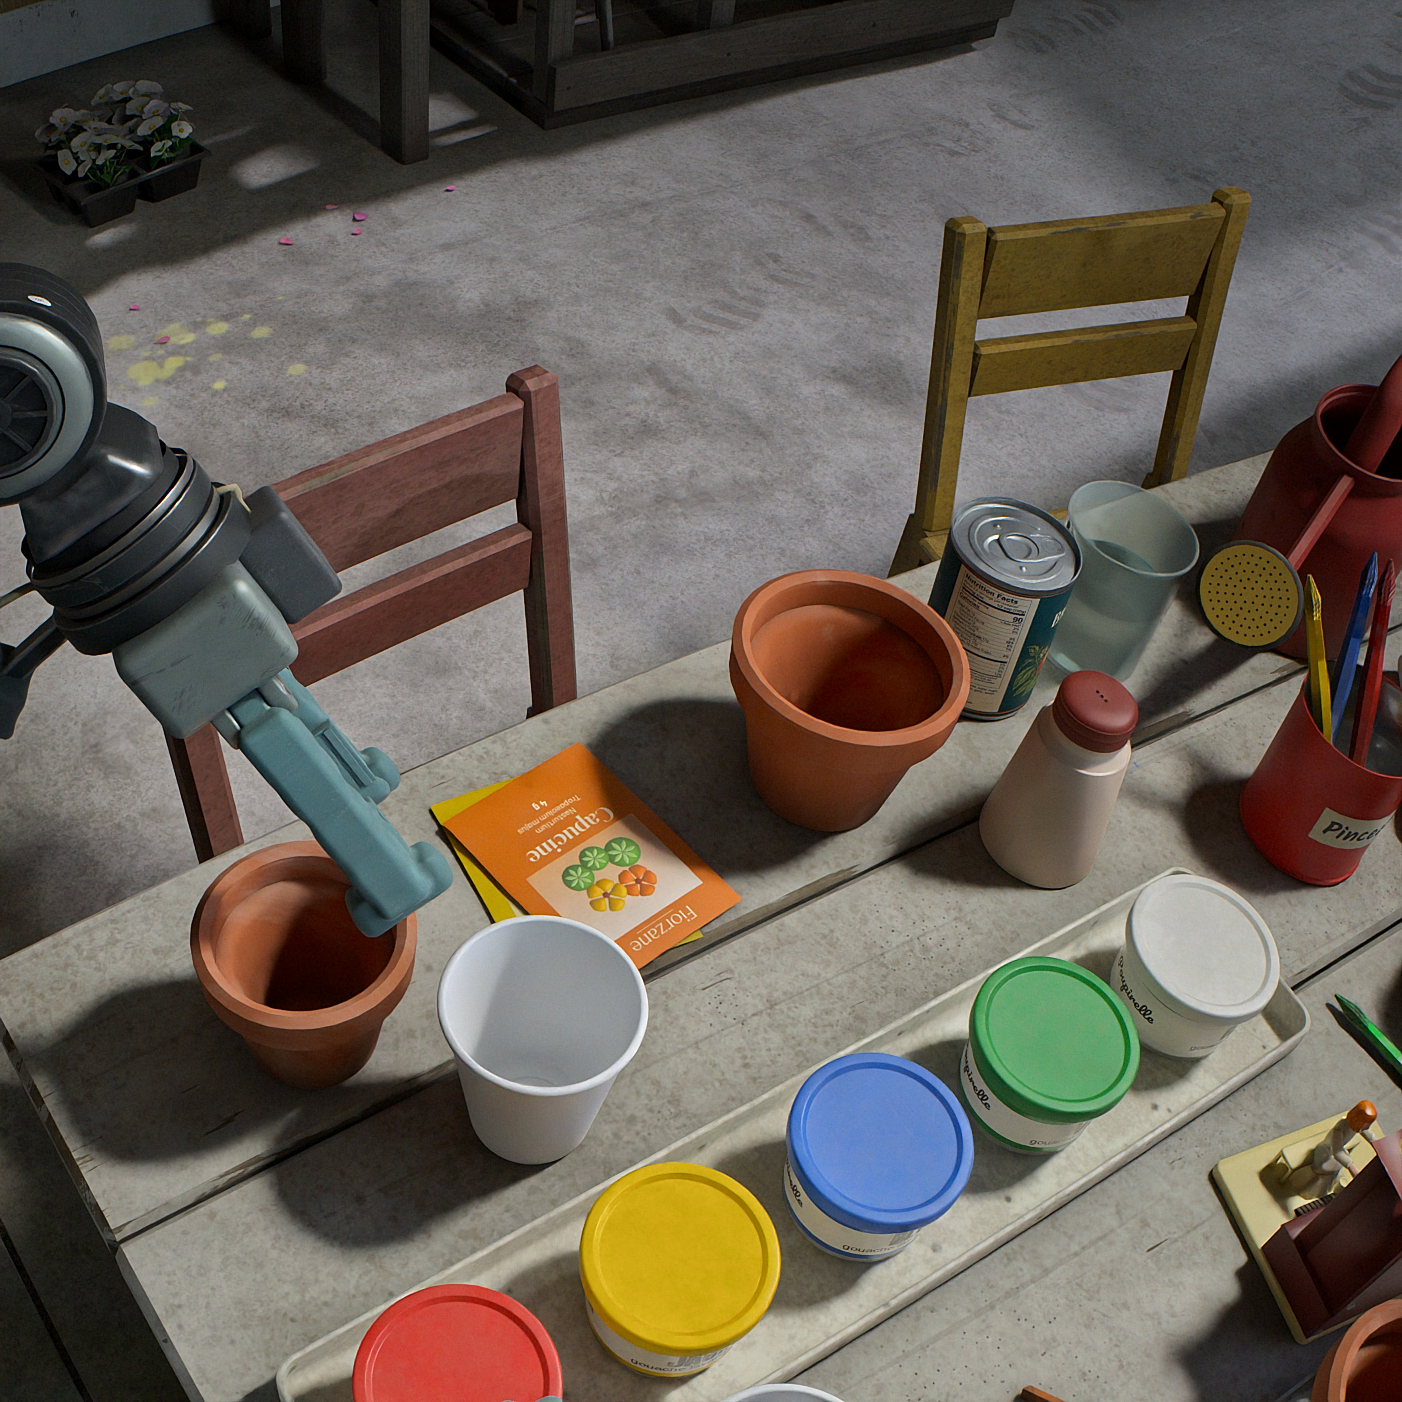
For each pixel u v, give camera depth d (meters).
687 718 0.834
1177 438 1.196
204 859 1.042
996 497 0.770
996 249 1.000
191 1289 0.716
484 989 0.704
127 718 1.489
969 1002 0.764
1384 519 0.768
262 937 0.727
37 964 0.778
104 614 0.502
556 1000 0.718
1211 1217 0.729
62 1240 1.292
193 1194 0.735
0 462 0.449
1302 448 0.781
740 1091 0.752
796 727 0.721
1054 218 1.861
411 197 1.835
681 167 1.874
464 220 1.812
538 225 1.809
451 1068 0.760
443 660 1.513
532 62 1.924
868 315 1.748
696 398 1.672
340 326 1.721
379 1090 0.752
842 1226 0.687
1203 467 1.663
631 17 1.986
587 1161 0.739
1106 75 2.027
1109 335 1.090
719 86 1.951
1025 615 0.762
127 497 0.472
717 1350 0.654
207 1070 0.756
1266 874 0.805
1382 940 0.791
